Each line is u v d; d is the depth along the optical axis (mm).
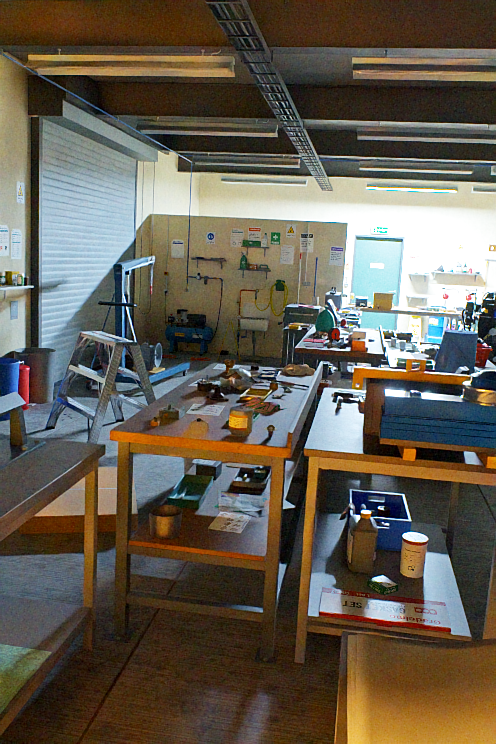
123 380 7782
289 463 3973
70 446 2640
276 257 10957
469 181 11729
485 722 1217
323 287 10912
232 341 11289
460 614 2850
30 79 6962
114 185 9320
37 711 2398
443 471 2561
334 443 2700
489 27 4614
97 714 2401
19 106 6847
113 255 9495
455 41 4661
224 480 3612
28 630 2558
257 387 3767
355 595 2933
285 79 7013
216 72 5041
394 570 3229
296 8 4792
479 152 9383
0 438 2695
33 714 2381
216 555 2754
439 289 13809
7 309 6940
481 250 13562
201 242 11114
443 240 13649
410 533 3228
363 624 2745
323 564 3252
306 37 4812
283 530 4121
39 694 2490
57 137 7536
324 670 2733
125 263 7666
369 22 4730
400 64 4699
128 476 2755
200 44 4863
